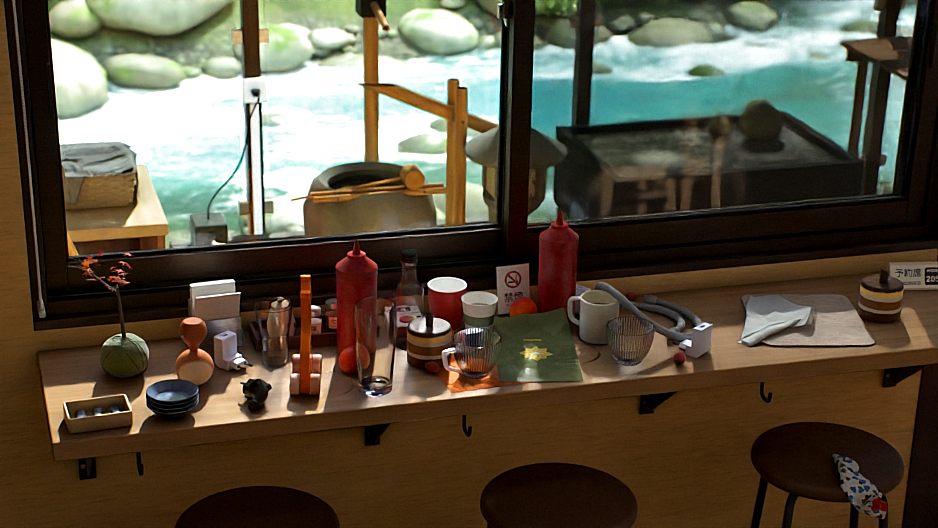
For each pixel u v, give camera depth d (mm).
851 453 3777
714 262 3850
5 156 3315
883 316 3704
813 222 3918
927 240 3993
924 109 3886
